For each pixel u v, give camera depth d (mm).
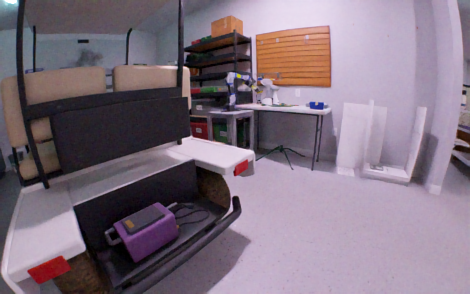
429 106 1269
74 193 527
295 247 944
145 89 834
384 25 1357
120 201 605
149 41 3948
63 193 511
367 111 1796
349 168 1964
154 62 4231
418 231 786
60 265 261
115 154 565
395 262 644
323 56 1949
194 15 3075
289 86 2375
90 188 578
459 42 651
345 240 924
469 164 1135
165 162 864
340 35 1741
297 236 1034
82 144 460
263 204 1419
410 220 915
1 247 503
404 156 1592
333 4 1644
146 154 987
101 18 1081
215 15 2780
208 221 756
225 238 1061
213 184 1043
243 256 912
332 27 1766
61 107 516
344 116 1994
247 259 889
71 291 356
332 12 1693
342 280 657
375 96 1693
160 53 4070
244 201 1474
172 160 890
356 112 1887
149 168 790
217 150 1028
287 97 2438
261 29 2366
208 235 704
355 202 1297
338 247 882
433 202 1007
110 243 443
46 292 430
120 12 1085
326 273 724
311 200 1416
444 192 1078
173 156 948
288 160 2143
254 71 2648
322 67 2001
